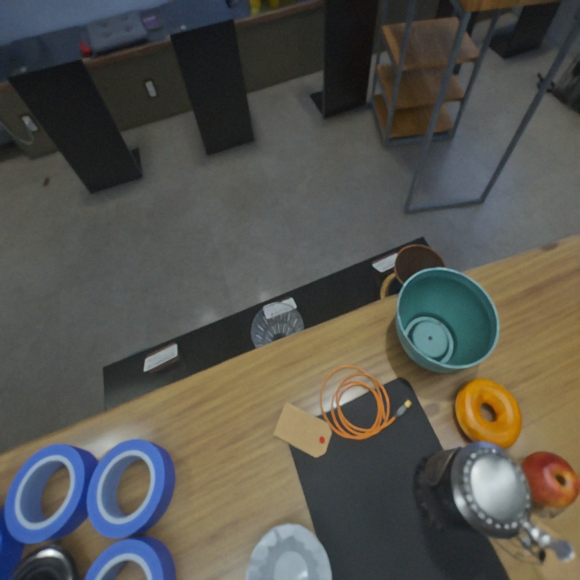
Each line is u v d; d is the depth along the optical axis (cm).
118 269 190.6
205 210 208.8
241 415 57.7
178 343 93.8
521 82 254.6
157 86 236.2
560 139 223.3
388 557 47.2
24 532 47.1
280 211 205.5
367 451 53.7
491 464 36.8
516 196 202.0
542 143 222.4
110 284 186.0
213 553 48.7
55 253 198.2
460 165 216.6
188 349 92.8
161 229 203.2
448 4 217.0
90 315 177.3
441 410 56.5
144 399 59.8
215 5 185.4
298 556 47.3
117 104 234.9
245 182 218.7
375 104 241.1
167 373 89.8
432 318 64.0
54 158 238.9
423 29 206.3
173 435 56.6
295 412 56.9
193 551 48.9
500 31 289.9
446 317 62.2
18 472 50.8
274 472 53.3
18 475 50.6
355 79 231.6
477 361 49.3
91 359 165.5
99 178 214.2
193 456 54.9
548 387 57.4
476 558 46.6
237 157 230.4
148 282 185.5
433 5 270.9
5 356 168.4
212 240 197.3
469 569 46.1
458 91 211.4
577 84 250.1
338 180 215.5
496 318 52.4
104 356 166.0
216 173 224.0
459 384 58.4
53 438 57.3
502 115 237.7
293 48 253.0
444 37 200.8
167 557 47.3
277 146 233.8
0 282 190.1
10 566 47.6
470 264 181.1
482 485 35.8
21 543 49.7
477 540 47.6
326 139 234.8
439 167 216.6
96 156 203.2
